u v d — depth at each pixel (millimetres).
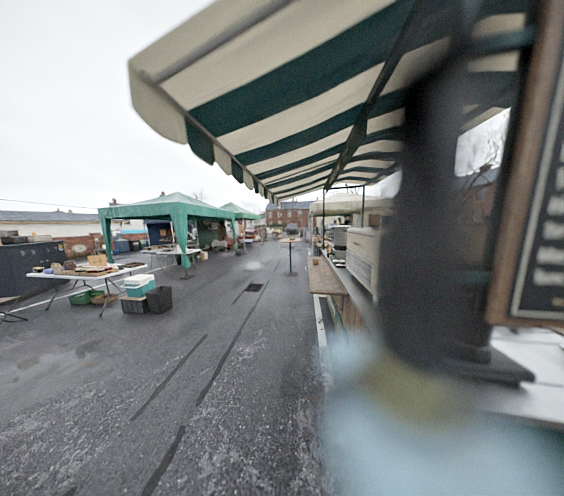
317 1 389
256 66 500
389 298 52
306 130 898
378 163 52
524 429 401
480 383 453
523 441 406
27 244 3153
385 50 567
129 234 10267
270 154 1076
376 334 58
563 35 260
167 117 540
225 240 7634
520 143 299
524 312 332
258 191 1581
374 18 458
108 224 4527
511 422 51
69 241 7653
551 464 401
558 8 257
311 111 757
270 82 563
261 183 1602
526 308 330
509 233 318
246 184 1253
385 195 50
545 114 279
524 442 406
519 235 314
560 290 314
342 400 60
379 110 50
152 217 5767
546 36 266
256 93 592
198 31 392
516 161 305
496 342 598
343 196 6072
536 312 328
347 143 1090
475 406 53
